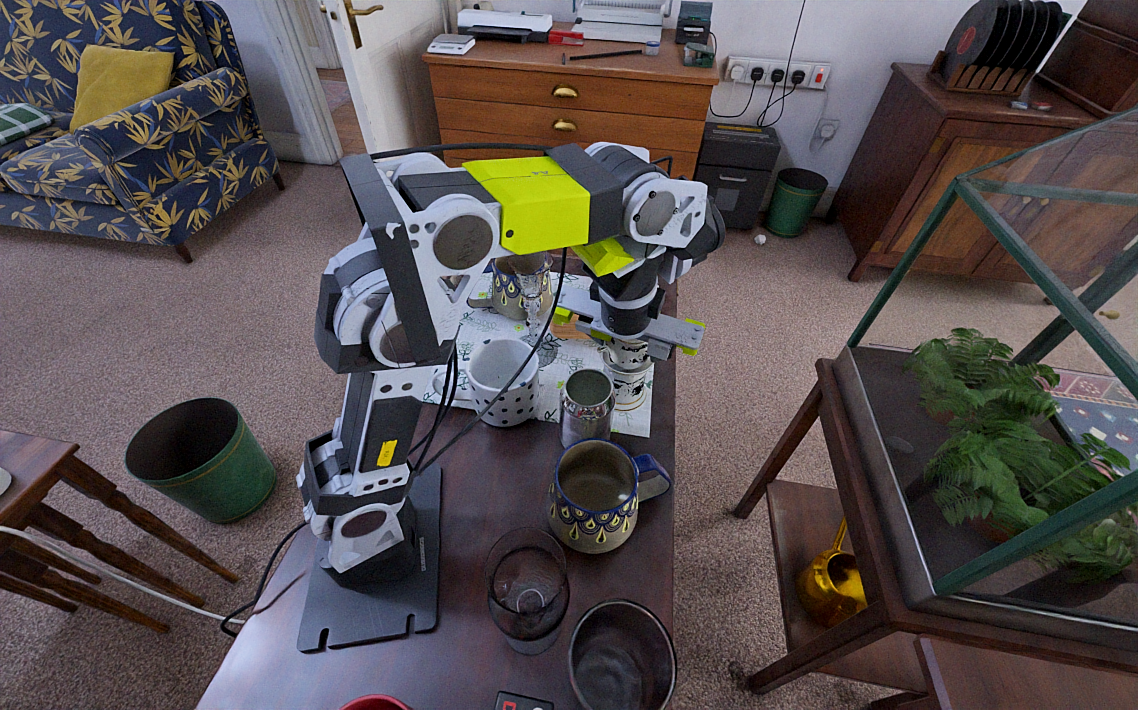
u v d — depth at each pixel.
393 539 0.436
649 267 0.395
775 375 1.678
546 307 0.752
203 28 2.036
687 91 1.570
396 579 0.475
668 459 0.592
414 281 0.268
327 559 0.434
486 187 0.293
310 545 0.506
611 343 0.574
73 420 1.471
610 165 0.346
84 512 1.266
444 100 1.730
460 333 0.741
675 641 1.087
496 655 0.440
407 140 1.975
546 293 0.738
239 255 2.106
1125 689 0.432
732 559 1.221
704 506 1.322
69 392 1.547
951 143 1.603
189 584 1.147
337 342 0.285
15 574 0.766
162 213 1.860
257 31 2.315
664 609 0.471
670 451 0.600
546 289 0.734
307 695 0.415
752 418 1.542
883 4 1.839
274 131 2.689
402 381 0.330
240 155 2.193
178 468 1.233
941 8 1.818
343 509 0.374
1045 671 0.441
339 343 0.284
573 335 0.708
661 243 0.369
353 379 0.360
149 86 1.926
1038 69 1.899
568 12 2.037
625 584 0.486
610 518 0.451
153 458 1.162
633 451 0.599
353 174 0.271
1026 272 0.476
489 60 1.597
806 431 0.981
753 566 1.210
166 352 1.683
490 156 1.854
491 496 0.551
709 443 1.470
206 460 1.306
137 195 1.805
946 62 1.733
